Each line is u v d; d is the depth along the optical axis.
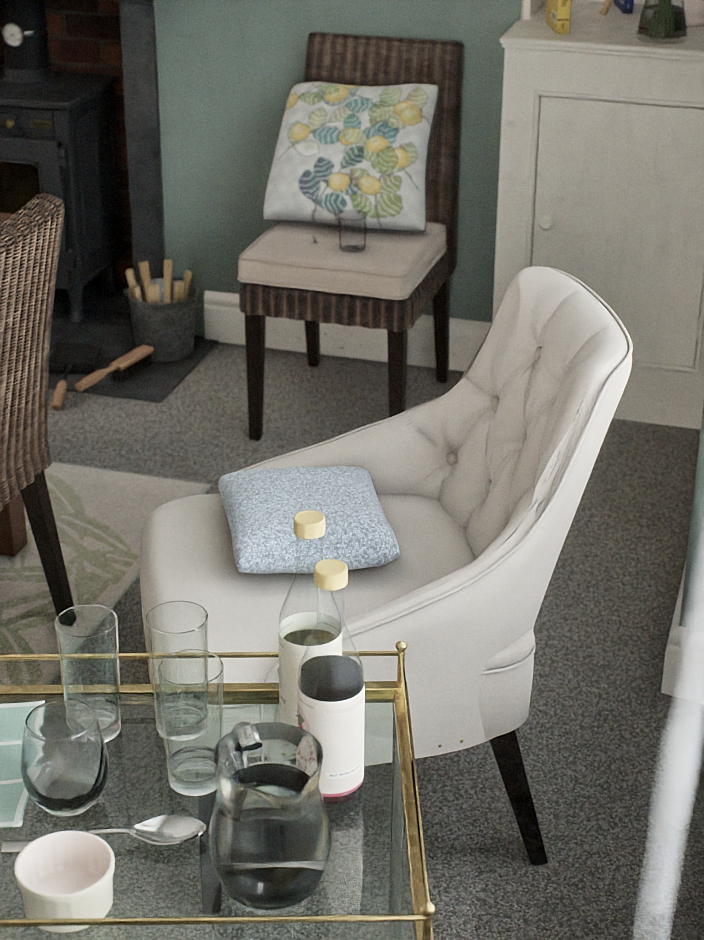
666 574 3.560
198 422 4.235
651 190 3.980
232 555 2.663
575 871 2.705
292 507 2.620
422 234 4.046
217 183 4.521
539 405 2.551
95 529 3.721
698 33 3.963
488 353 2.735
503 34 4.121
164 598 2.562
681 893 2.658
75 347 4.591
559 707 3.118
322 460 2.850
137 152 4.535
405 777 1.723
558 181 4.036
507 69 3.952
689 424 4.214
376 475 2.847
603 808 2.850
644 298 4.103
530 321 2.640
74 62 4.847
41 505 3.233
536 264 4.145
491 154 4.265
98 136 4.728
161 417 4.261
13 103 4.534
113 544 3.660
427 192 4.175
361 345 4.590
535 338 2.634
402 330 3.876
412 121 4.002
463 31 4.147
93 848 1.570
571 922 2.597
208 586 2.577
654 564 3.598
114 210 4.904
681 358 4.143
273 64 4.327
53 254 2.989
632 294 4.107
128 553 3.625
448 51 4.085
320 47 4.173
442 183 4.147
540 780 2.920
